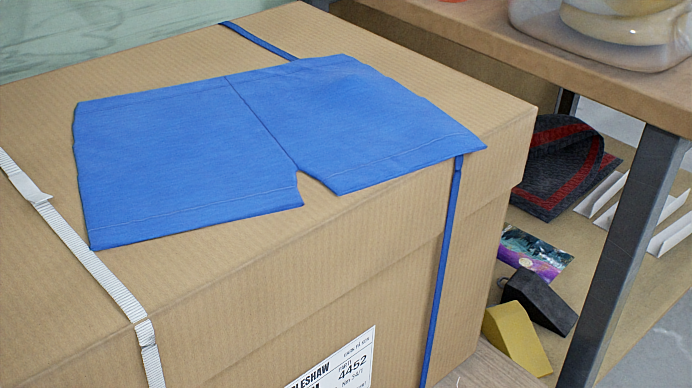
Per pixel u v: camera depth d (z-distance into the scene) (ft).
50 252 1.672
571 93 6.352
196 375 1.723
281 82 2.422
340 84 2.349
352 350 2.280
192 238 1.729
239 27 2.826
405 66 2.598
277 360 2.000
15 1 2.742
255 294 1.735
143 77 2.462
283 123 2.187
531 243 4.923
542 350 3.993
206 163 1.984
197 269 1.635
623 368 4.832
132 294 1.561
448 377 3.025
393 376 2.622
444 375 3.003
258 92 2.354
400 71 2.561
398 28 4.484
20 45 2.837
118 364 1.508
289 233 1.758
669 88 2.324
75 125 2.141
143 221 1.756
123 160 1.987
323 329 2.098
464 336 2.950
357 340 2.272
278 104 2.289
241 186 1.895
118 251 1.681
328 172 1.963
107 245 1.674
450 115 2.294
